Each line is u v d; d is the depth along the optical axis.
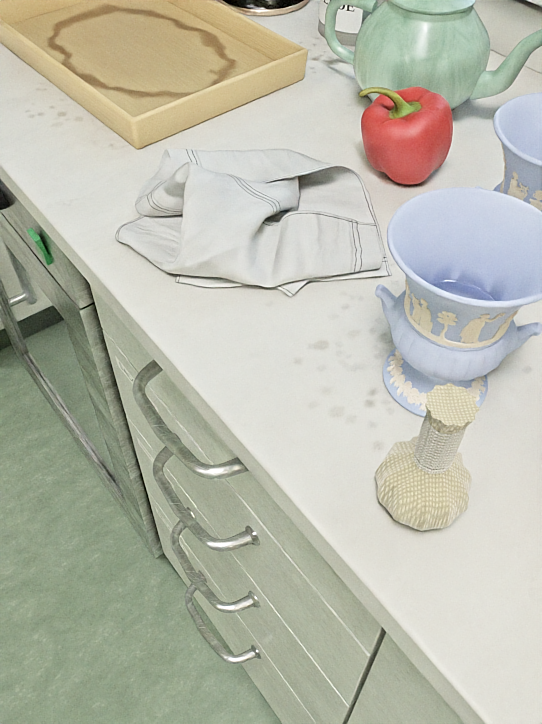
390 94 0.576
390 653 0.462
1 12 0.807
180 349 0.488
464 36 0.620
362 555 0.386
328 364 0.479
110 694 1.134
